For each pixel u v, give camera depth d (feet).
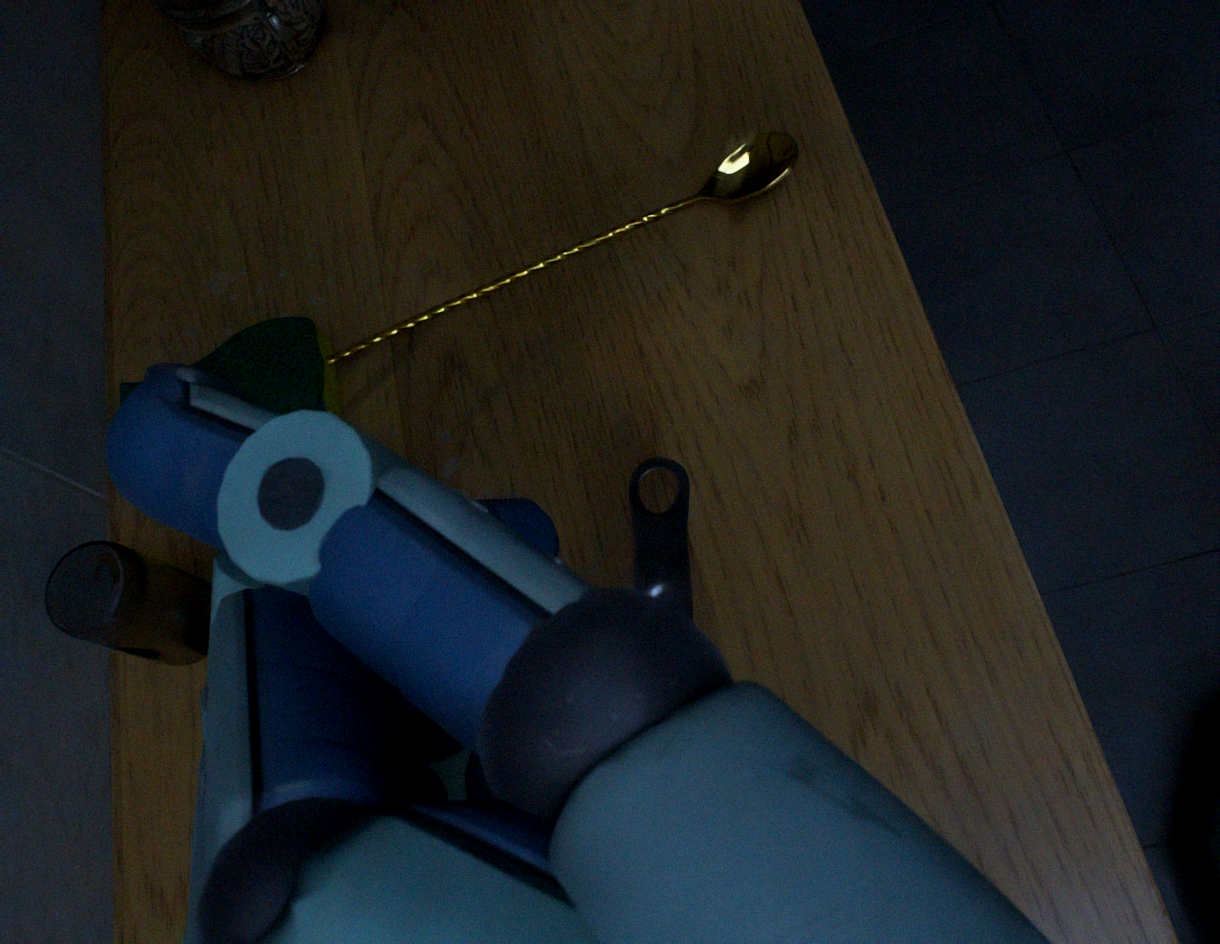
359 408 1.635
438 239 1.711
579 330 1.575
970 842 1.189
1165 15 4.735
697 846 0.180
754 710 0.205
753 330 1.495
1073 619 3.944
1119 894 1.132
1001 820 1.189
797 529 1.374
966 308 4.500
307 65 1.942
